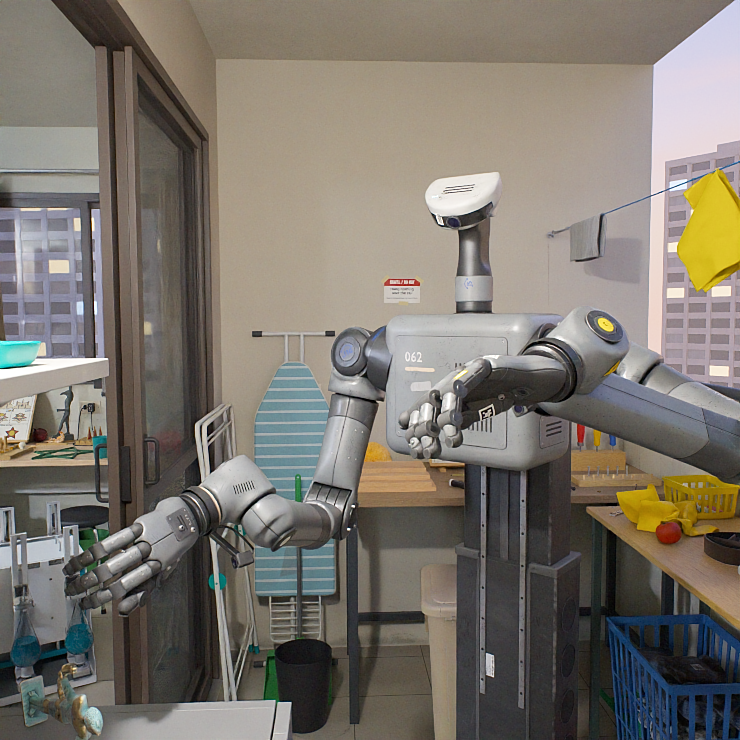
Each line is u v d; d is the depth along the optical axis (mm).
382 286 2944
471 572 1364
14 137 3838
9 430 3780
